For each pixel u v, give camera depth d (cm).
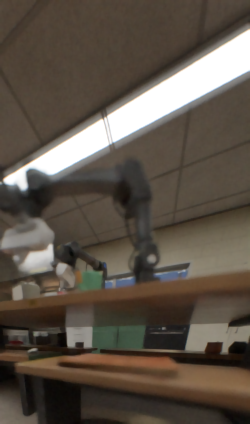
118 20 84.6
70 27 86.7
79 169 159.3
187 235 230.4
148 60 96.6
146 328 233.6
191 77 99.8
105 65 98.6
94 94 110.3
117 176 42.2
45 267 243.0
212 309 58.1
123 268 277.6
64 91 109.1
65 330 324.2
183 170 159.2
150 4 80.5
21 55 95.4
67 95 110.9
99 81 104.7
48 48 93.0
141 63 97.7
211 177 165.7
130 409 91.3
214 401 25.8
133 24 85.6
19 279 364.5
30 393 80.3
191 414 86.0
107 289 45.6
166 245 243.8
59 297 52.9
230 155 145.8
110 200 194.4
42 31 87.9
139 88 106.0
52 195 43.3
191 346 217.2
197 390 26.5
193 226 225.1
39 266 246.9
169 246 242.6
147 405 97.1
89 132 126.9
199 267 234.7
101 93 109.8
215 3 80.1
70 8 81.7
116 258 277.8
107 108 115.4
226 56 92.3
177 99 109.0
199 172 160.9
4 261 272.5
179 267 252.7
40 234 40.0
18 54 95.1
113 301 47.5
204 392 26.1
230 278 34.2
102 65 98.6
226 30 86.4
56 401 55.0
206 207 203.1
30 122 124.8
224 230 213.4
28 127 128.0
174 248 240.7
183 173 162.1
